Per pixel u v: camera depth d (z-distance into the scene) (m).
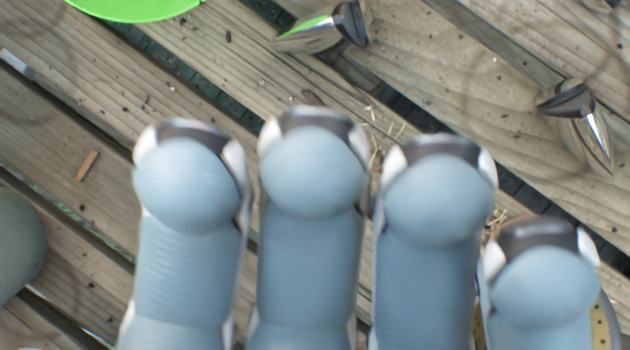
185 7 0.436
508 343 0.098
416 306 0.108
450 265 0.104
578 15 0.406
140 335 0.114
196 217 0.093
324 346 0.117
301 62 0.433
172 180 0.090
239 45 0.437
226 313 0.118
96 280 0.473
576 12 0.406
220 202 0.093
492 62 0.416
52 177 0.467
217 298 0.114
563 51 0.410
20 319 0.485
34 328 0.485
